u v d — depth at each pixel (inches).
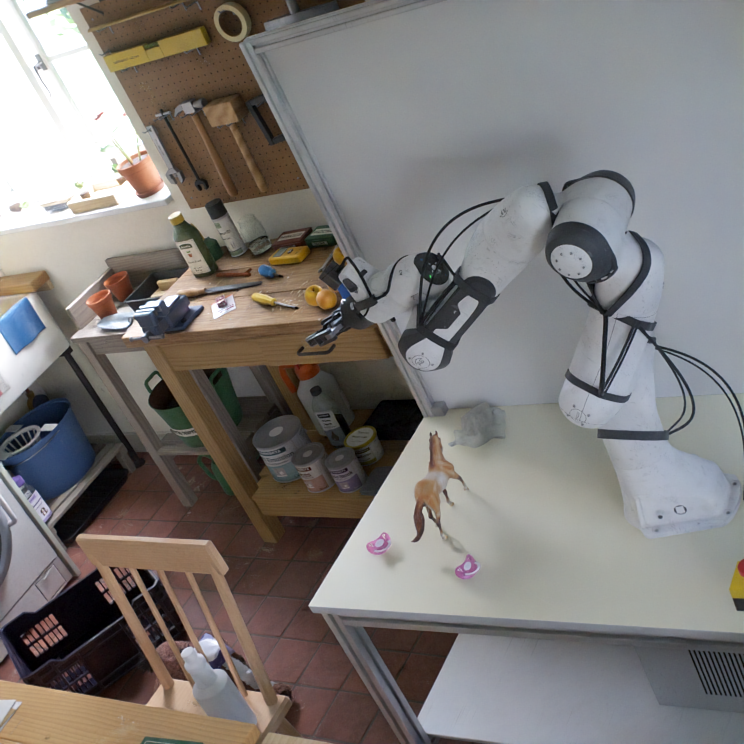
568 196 77.03
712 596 81.93
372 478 145.61
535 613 87.57
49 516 177.58
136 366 181.51
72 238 168.68
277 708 106.20
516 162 93.57
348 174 101.58
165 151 146.31
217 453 151.45
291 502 151.65
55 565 169.29
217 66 135.17
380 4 88.44
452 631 93.19
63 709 99.70
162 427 189.00
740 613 79.72
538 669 109.04
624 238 76.21
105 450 189.02
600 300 78.78
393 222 102.82
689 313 95.64
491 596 90.97
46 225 167.44
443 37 89.30
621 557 88.64
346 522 156.13
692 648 82.13
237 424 166.18
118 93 146.45
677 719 98.37
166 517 175.54
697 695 97.29
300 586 149.06
